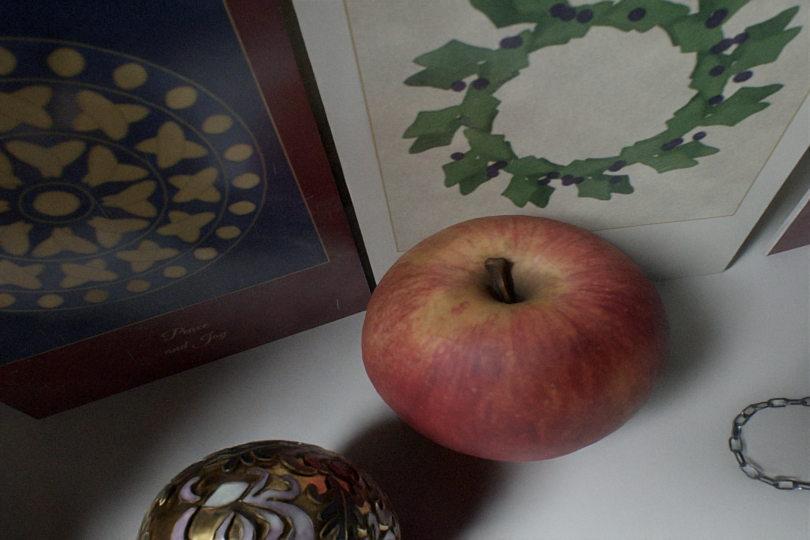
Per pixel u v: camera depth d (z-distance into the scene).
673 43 0.117
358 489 0.109
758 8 0.112
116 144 0.116
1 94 0.100
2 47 0.094
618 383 0.120
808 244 0.204
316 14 0.105
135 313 0.160
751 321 0.187
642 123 0.135
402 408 0.134
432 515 0.157
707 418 0.168
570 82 0.123
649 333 0.124
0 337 0.149
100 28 0.097
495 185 0.150
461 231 0.139
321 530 0.097
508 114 0.129
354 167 0.140
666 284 0.199
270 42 0.110
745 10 0.112
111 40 0.099
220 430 0.178
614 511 0.154
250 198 0.140
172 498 0.100
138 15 0.098
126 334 0.166
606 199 0.159
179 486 0.103
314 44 0.110
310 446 0.116
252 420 0.179
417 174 0.144
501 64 0.118
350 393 0.182
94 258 0.138
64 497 0.169
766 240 0.207
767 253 0.202
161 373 0.189
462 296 0.126
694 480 0.158
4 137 0.107
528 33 0.112
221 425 0.179
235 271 0.160
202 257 0.151
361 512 0.106
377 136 0.132
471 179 0.147
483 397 0.119
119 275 0.146
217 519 0.093
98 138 0.113
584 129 0.135
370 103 0.124
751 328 0.185
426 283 0.129
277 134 0.128
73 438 0.180
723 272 0.200
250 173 0.134
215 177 0.131
